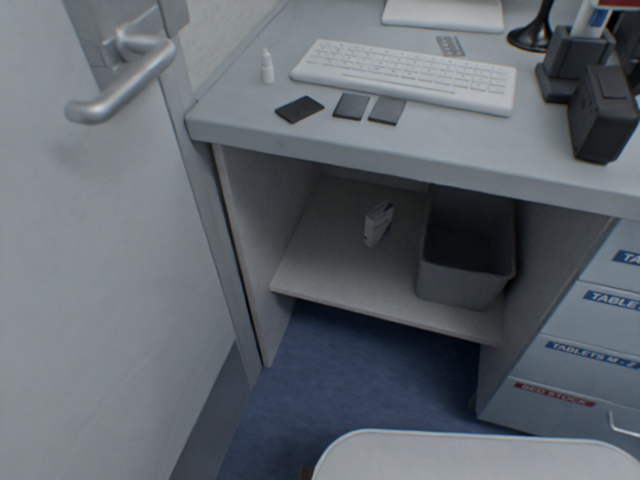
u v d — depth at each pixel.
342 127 0.598
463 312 1.071
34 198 0.414
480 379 1.156
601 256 0.618
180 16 0.526
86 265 0.501
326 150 0.590
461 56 0.730
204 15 0.651
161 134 0.586
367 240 1.206
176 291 0.717
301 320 1.434
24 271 0.420
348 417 1.224
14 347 0.427
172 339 0.739
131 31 0.439
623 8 0.530
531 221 0.996
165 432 0.787
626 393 0.839
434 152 0.559
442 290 1.038
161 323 0.692
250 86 0.676
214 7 0.672
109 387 0.594
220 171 0.756
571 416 0.964
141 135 0.547
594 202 0.525
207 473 1.047
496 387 0.987
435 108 0.626
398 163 0.570
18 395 0.445
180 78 0.601
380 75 0.654
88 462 0.583
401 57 0.693
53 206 0.438
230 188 0.781
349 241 1.230
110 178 0.509
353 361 1.335
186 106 0.631
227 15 0.715
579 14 0.600
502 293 1.105
